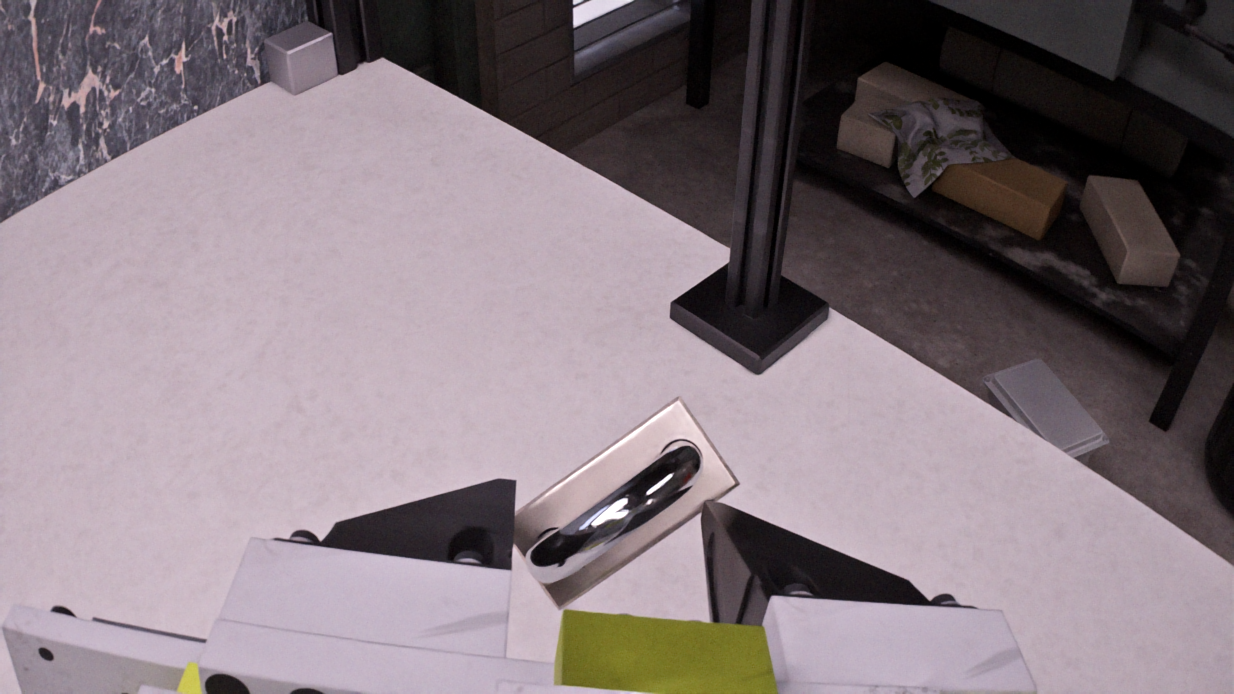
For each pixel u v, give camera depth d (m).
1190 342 1.522
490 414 0.493
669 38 2.317
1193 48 1.267
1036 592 0.417
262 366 0.516
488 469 0.469
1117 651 0.393
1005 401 1.435
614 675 0.129
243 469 0.468
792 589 0.173
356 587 0.152
